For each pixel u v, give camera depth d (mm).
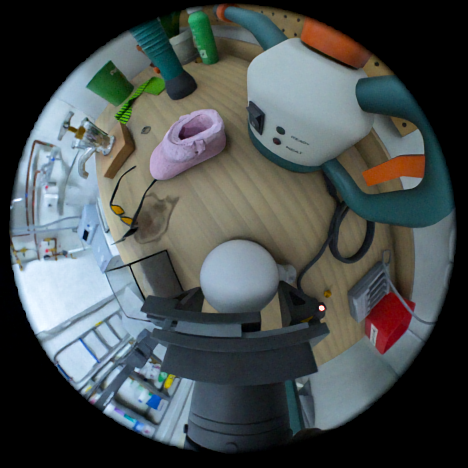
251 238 159
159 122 162
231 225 161
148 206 174
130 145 158
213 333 54
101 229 542
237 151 152
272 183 150
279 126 77
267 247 157
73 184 310
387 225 123
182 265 174
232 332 54
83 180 360
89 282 608
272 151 121
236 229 160
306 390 289
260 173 151
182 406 354
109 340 651
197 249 169
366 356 235
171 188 167
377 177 52
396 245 113
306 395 248
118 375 112
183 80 114
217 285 89
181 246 172
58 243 367
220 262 96
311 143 76
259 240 158
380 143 73
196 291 108
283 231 153
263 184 152
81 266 595
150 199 173
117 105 171
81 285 514
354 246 139
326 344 156
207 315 64
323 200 143
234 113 146
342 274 145
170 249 175
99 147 123
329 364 385
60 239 377
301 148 89
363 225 134
